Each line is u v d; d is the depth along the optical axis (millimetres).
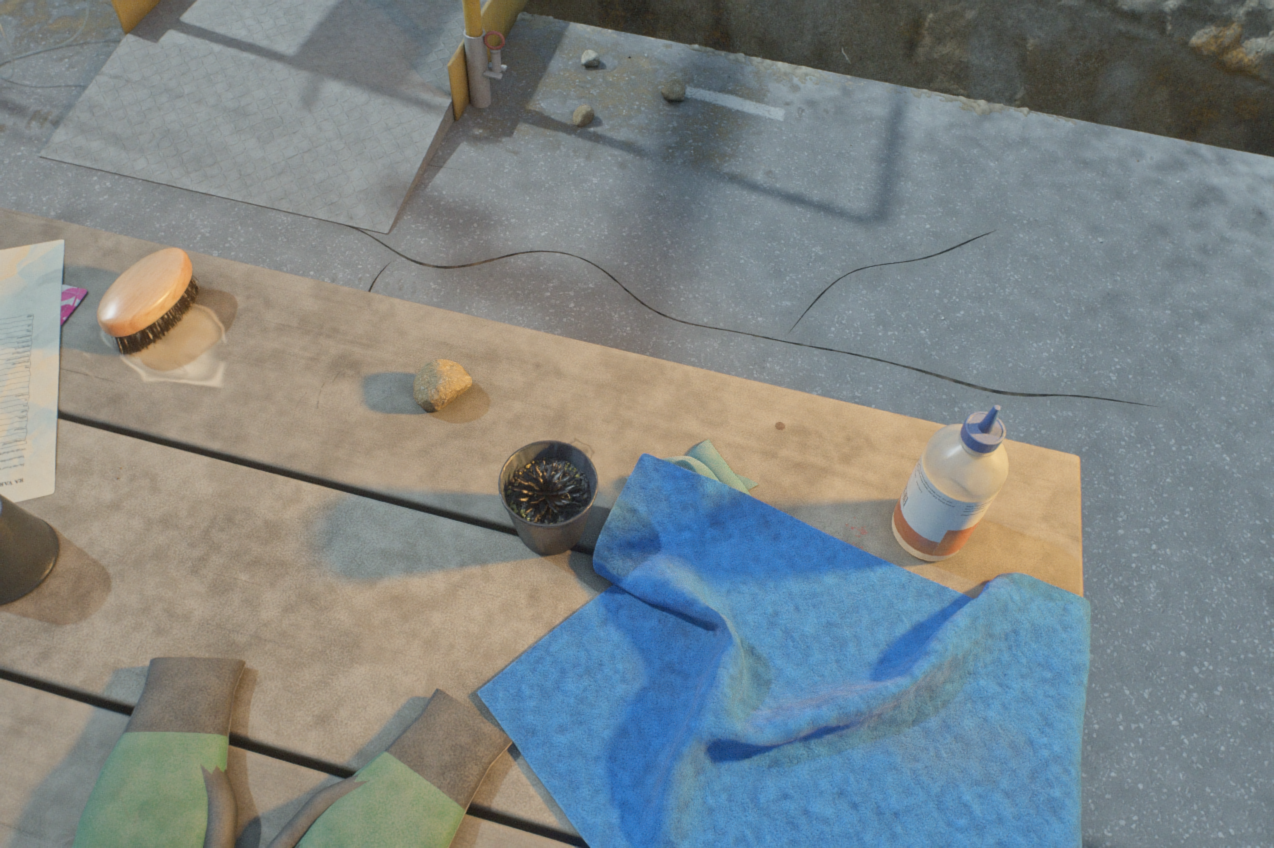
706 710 747
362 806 709
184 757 725
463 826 731
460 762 738
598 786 749
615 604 839
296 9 2595
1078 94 3646
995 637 824
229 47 2484
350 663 801
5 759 743
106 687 780
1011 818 750
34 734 755
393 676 796
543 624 829
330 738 765
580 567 862
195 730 742
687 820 731
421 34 2556
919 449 954
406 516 884
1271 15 3261
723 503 880
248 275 1046
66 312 1002
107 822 695
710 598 840
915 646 829
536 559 864
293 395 956
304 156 2308
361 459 917
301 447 921
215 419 935
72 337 986
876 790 757
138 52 2467
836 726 764
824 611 844
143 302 951
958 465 781
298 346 993
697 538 875
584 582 854
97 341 984
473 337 1010
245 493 890
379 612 828
